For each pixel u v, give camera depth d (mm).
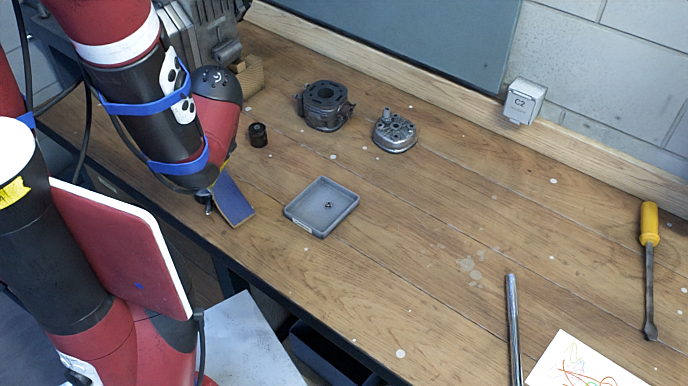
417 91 1386
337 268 1062
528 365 928
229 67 1334
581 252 1080
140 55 555
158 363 656
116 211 443
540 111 1218
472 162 1245
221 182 1168
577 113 1164
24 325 1974
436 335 967
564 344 952
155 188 1204
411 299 1015
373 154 1266
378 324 982
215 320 1006
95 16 497
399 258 1075
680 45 956
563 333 966
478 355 941
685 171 1088
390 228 1124
